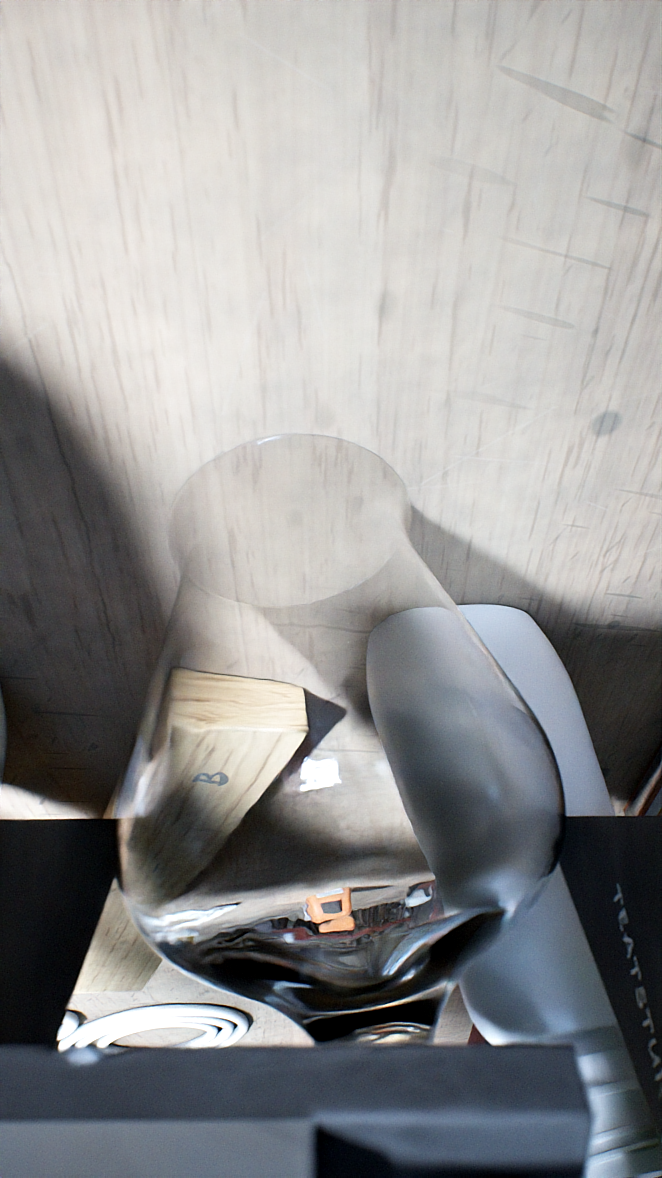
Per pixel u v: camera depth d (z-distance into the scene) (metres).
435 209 0.147
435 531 0.210
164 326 0.156
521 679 0.217
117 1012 0.461
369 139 0.137
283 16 0.122
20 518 0.185
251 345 0.162
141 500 0.187
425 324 0.165
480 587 0.230
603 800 0.200
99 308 0.151
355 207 0.145
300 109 0.132
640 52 0.133
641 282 0.165
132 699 0.243
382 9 0.123
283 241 0.147
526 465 0.198
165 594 0.212
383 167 0.140
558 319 0.169
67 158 0.131
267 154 0.136
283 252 0.149
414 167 0.141
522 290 0.162
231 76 0.127
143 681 0.238
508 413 0.185
